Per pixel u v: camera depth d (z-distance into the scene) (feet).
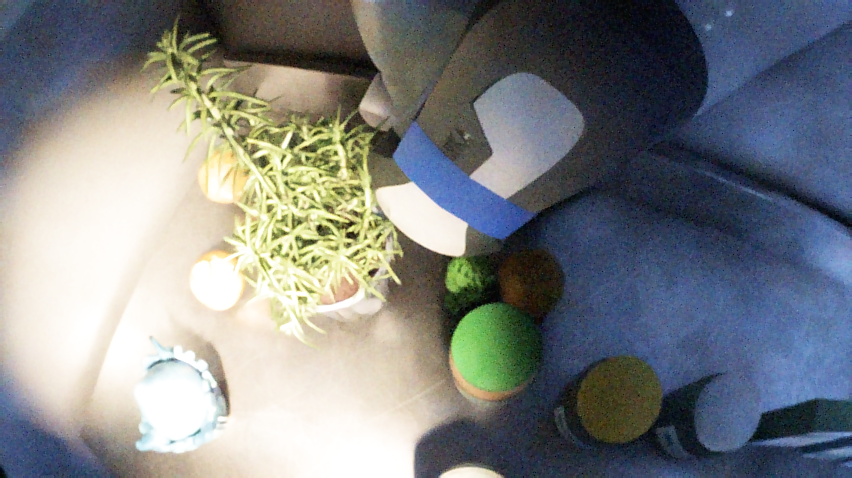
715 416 0.971
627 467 1.269
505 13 0.310
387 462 1.375
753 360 1.354
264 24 1.738
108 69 1.347
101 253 1.590
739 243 1.581
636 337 1.480
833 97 0.872
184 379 1.253
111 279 1.680
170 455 1.409
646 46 0.258
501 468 1.331
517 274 1.413
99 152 1.448
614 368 1.085
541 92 0.355
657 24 0.247
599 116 0.334
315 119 2.088
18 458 1.040
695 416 1.017
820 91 0.895
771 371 1.316
